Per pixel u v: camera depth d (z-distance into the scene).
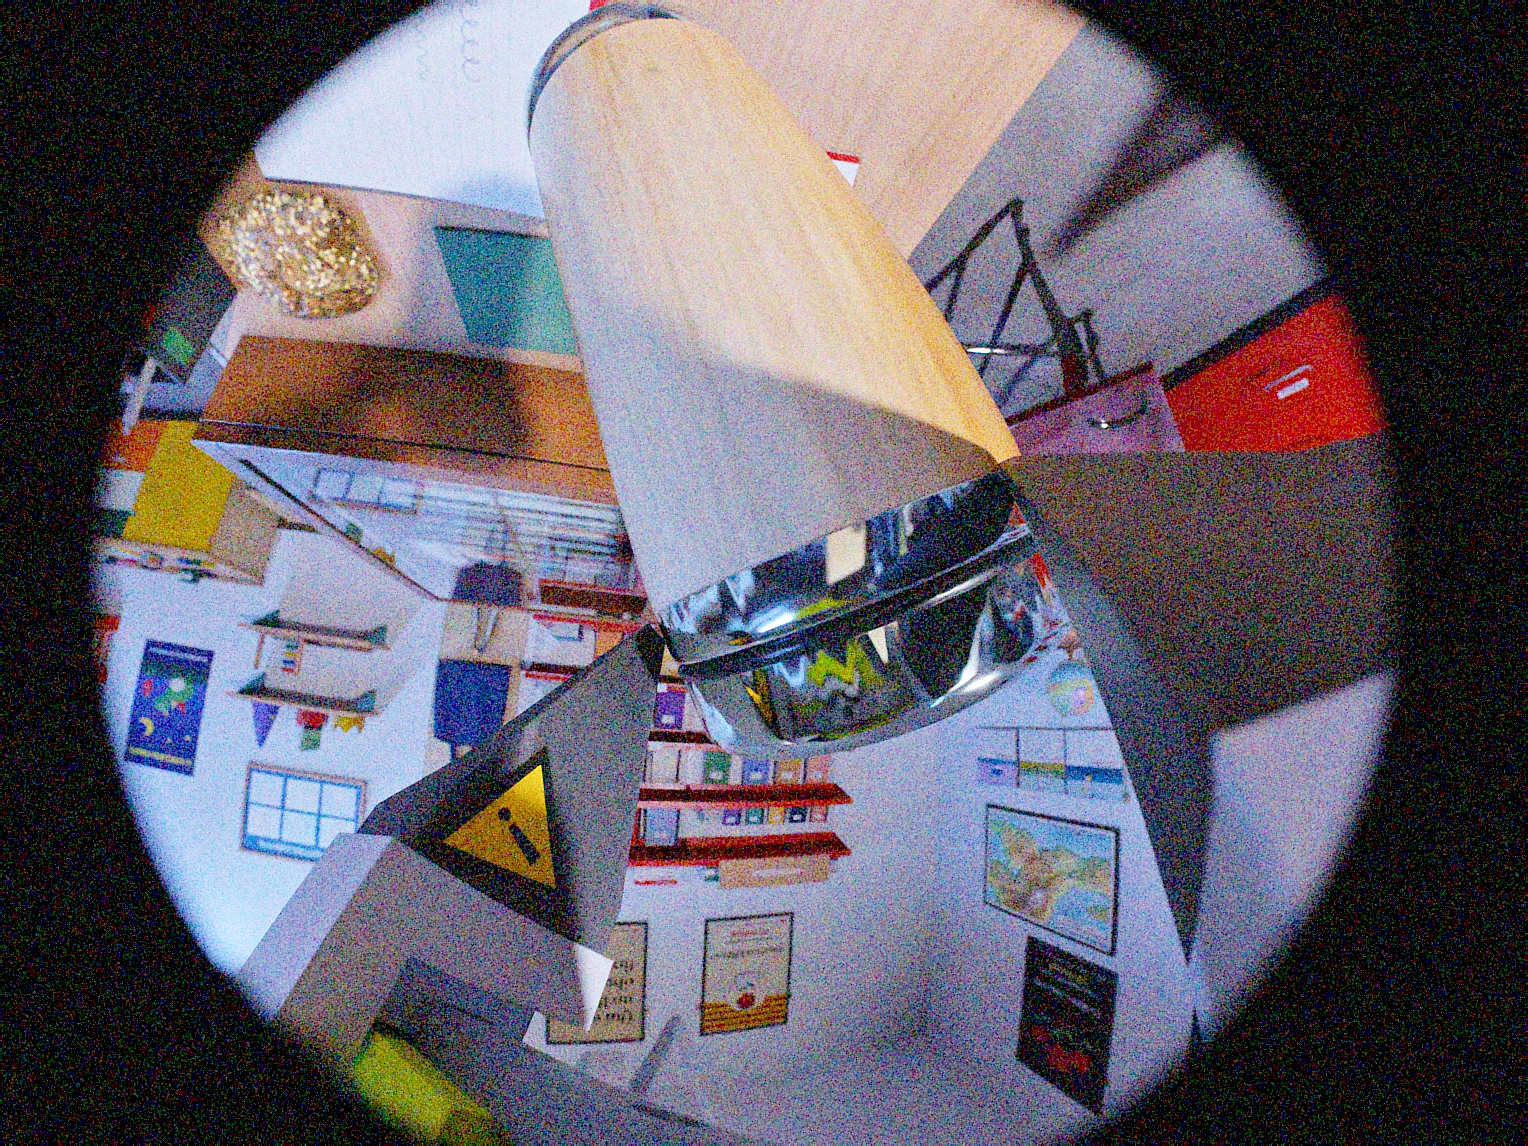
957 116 0.185
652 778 2.430
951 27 0.144
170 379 0.235
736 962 2.303
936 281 1.227
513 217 0.251
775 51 0.164
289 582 2.096
